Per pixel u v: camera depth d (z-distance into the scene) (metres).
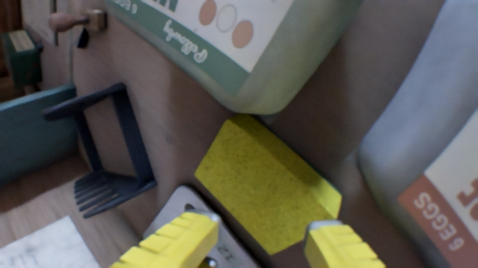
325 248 0.060
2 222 0.420
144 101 0.263
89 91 0.386
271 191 0.130
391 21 0.055
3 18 0.716
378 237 0.089
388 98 0.071
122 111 0.281
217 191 0.175
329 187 0.112
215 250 0.223
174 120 0.232
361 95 0.085
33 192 0.487
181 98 0.211
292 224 0.122
